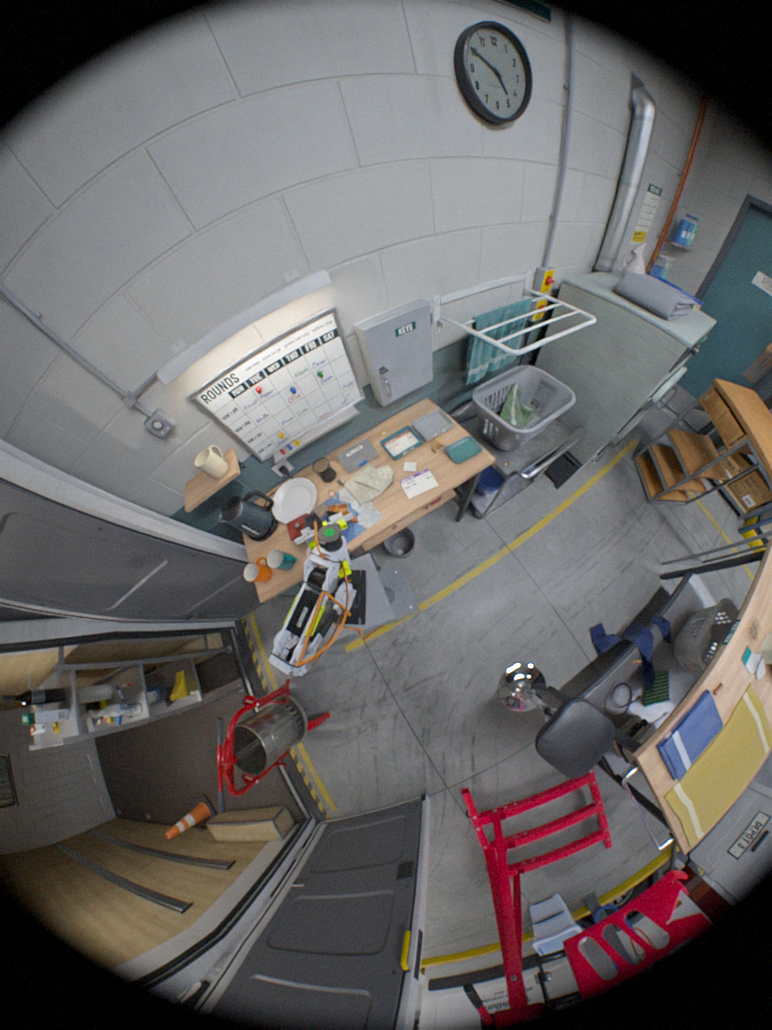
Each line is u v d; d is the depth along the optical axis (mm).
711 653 597
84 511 420
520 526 1566
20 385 235
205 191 218
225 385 604
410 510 886
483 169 327
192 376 537
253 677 1536
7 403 228
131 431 535
